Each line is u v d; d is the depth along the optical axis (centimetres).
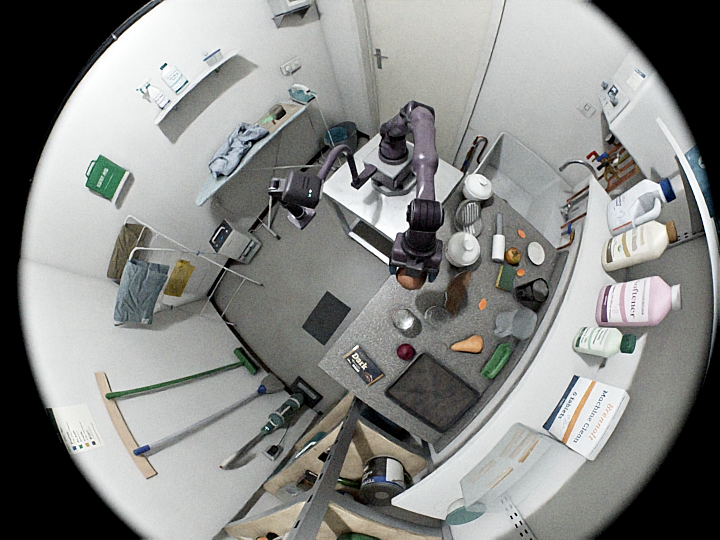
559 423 19.7
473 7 26.4
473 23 37.1
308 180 33.9
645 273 17.5
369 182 95.8
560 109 47.0
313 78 112.6
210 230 139.7
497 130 91.9
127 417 26.2
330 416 98.7
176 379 69.3
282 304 171.0
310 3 44.9
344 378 70.4
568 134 54.6
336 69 115.3
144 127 41.9
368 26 66.6
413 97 119.1
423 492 23.6
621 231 23.4
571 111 42.3
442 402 64.7
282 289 173.4
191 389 77.8
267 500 46.5
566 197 76.4
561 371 25.2
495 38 36.0
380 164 77.4
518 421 24.7
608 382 18.2
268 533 16.3
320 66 105.9
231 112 87.2
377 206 93.0
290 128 139.5
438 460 51.7
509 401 26.5
